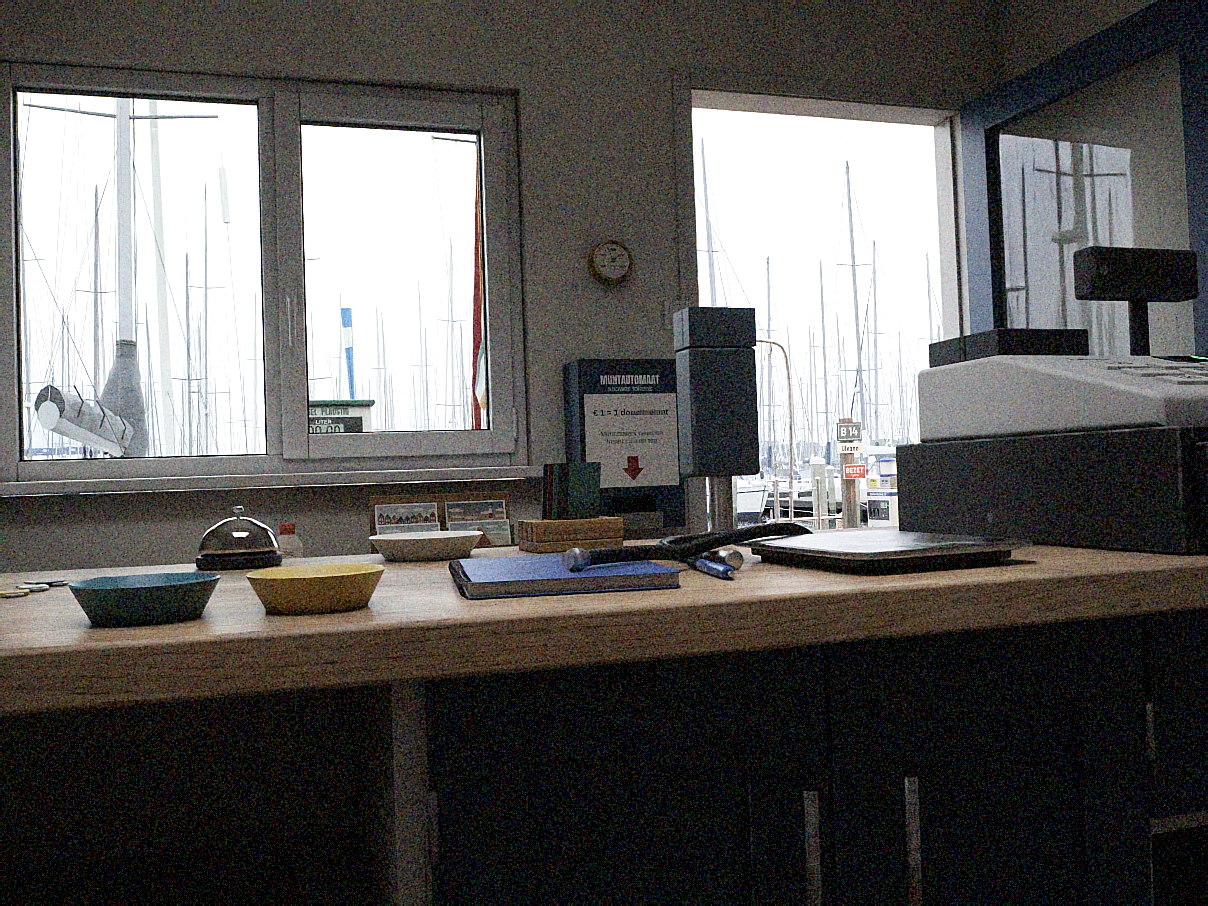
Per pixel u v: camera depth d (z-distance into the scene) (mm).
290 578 634
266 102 2604
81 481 2326
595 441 2620
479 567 807
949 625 699
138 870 1020
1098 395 910
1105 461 888
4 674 535
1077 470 921
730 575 751
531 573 741
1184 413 850
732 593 676
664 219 2854
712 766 687
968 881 741
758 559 927
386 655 592
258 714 1101
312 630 581
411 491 2635
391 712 642
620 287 2812
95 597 608
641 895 671
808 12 3003
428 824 622
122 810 1060
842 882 704
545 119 2765
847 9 3040
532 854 651
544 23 2772
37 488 2299
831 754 706
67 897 956
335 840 1092
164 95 2562
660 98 2862
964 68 3151
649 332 2832
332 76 2619
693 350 1168
